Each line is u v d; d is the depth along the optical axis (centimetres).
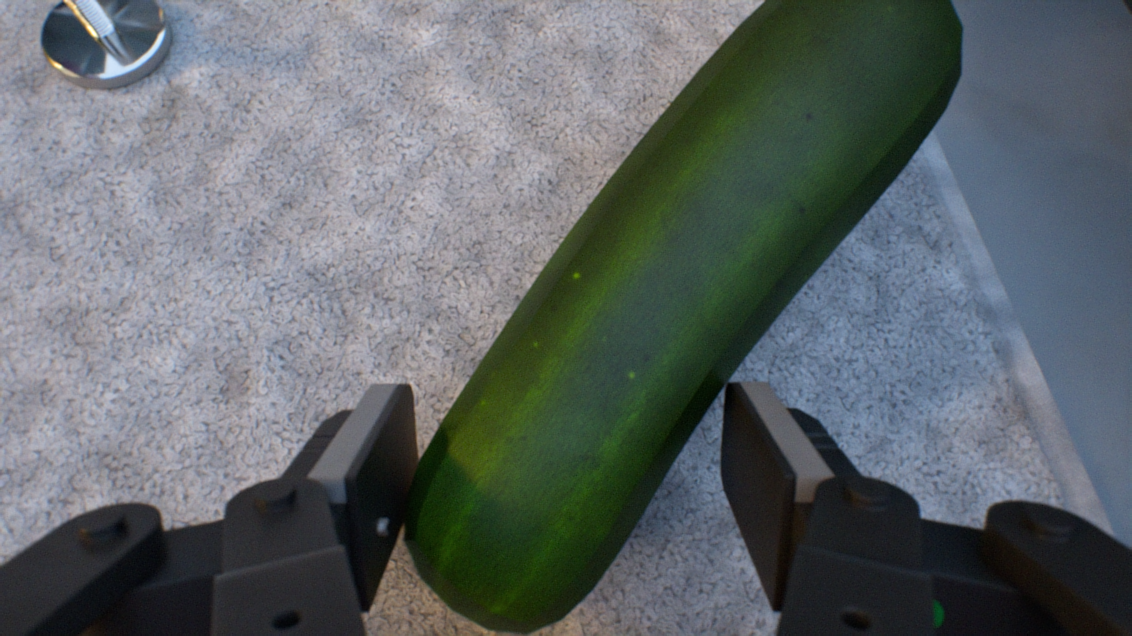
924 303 17.1
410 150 17.7
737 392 12.3
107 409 15.1
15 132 17.2
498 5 19.4
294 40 18.6
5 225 16.3
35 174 16.8
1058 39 20.8
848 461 10.7
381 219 17.0
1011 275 18.0
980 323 17.0
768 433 10.8
